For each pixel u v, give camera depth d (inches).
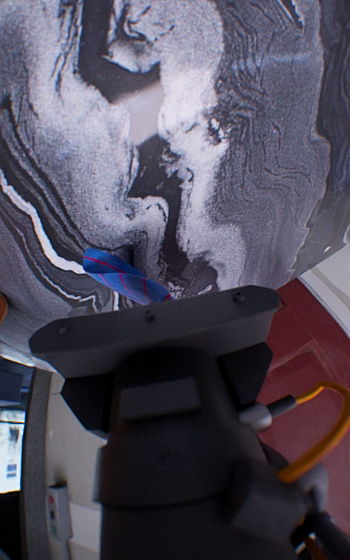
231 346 2.82
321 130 5.87
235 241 10.51
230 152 6.34
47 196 5.39
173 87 3.98
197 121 5.10
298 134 6.01
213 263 11.44
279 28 2.29
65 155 4.62
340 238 14.50
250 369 2.49
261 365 2.51
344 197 10.06
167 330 2.01
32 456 14.61
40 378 26.03
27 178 4.55
